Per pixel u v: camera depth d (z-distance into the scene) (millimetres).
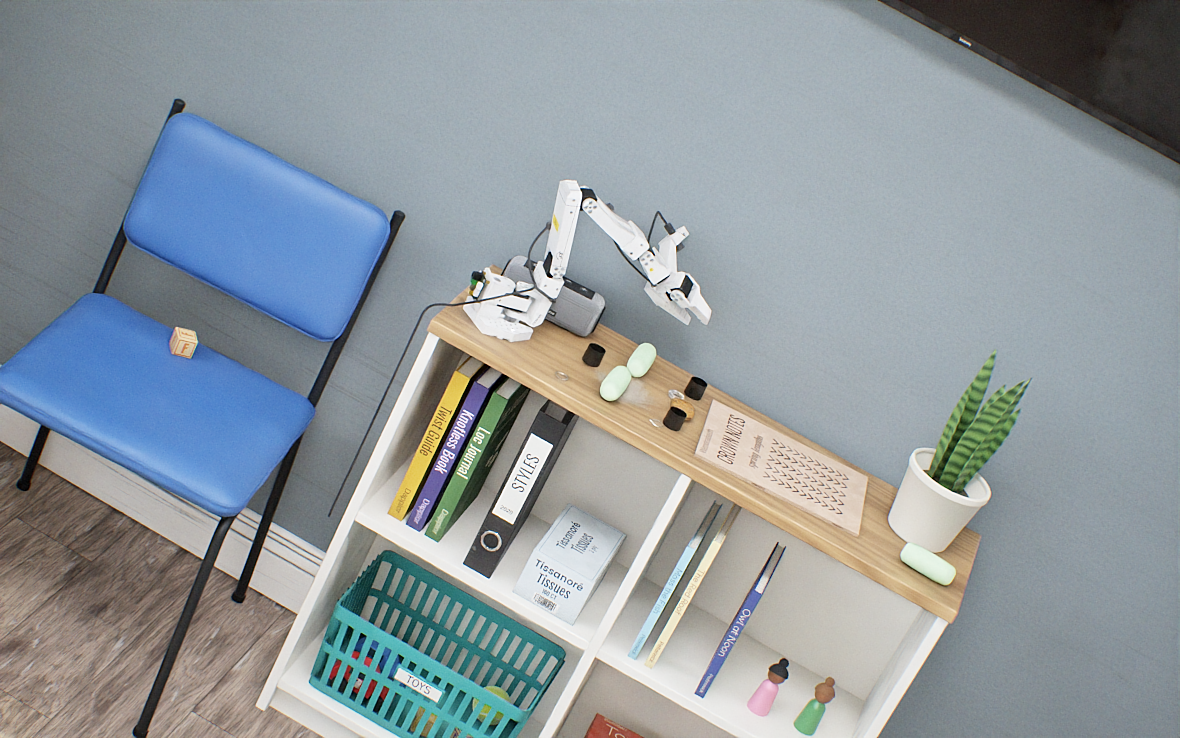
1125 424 3585
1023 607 3731
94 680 3702
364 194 3815
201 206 3720
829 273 3639
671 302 3631
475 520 3789
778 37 3538
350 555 3822
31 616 3771
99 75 3878
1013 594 3729
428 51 3702
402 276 3844
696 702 3604
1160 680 3707
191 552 4120
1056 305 3554
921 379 3654
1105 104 3362
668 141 3641
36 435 4130
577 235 3735
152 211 3734
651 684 3612
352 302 3736
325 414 3970
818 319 3669
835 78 3534
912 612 3757
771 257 3657
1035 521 3678
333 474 4004
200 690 3800
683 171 3650
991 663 3779
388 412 3935
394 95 3743
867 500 3615
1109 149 3453
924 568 3461
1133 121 3359
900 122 3529
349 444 3976
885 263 3608
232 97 3824
